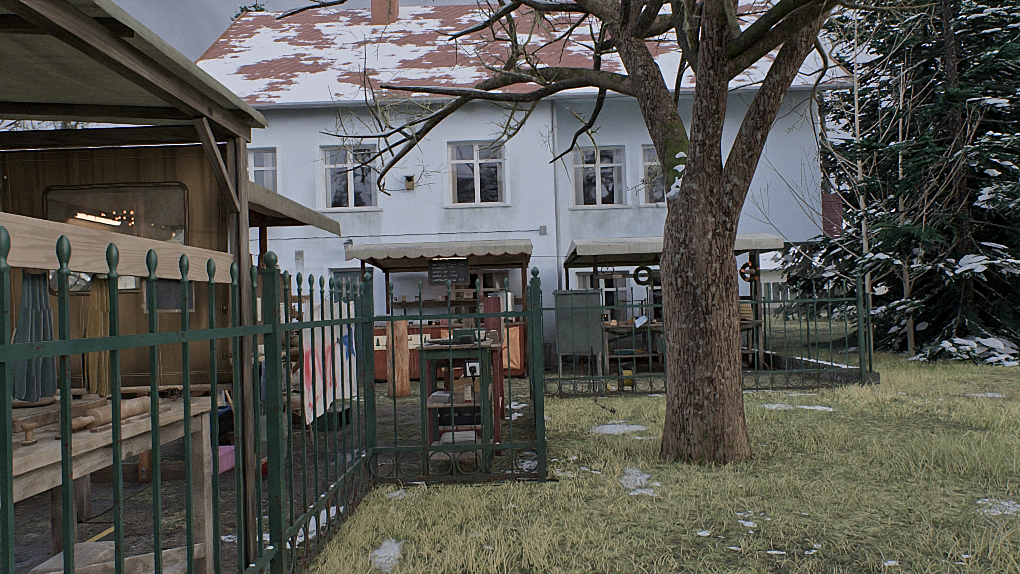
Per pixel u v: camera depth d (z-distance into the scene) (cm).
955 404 683.1
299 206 588.7
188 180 464.9
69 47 209.6
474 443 470.6
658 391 818.9
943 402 682.3
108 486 468.8
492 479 452.7
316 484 319.7
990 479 409.7
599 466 468.1
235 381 232.4
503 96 619.3
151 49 210.2
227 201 265.6
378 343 1070.2
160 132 272.2
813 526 338.1
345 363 415.8
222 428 654.8
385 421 697.4
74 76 233.8
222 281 258.7
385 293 1326.6
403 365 890.8
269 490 265.2
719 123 480.0
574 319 835.9
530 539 326.1
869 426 587.6
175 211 625.0
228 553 329.0
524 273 1099.1
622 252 1032.9
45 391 166.9
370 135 761.9
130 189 484.3
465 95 602.9
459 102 750.8
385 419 715.4
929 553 297.7
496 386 523.3
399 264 1271.9
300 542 339.4
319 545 318.4
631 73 575.1
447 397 462.3
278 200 534.6
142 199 478.0
